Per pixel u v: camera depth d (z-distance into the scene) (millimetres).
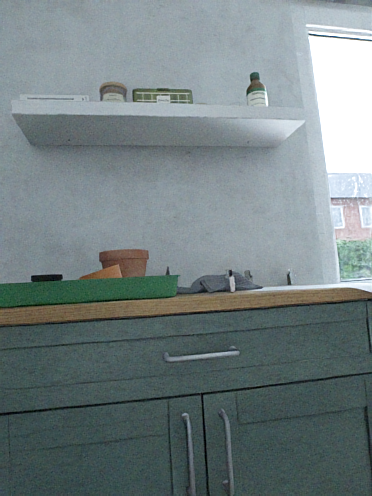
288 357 661
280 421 641
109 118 892
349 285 721
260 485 618
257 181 1133
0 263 970
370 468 656
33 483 560
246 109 940
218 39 1187
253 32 1214
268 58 1208
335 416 659
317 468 639
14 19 1079
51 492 563
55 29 1096
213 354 596
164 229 1060
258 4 1236
